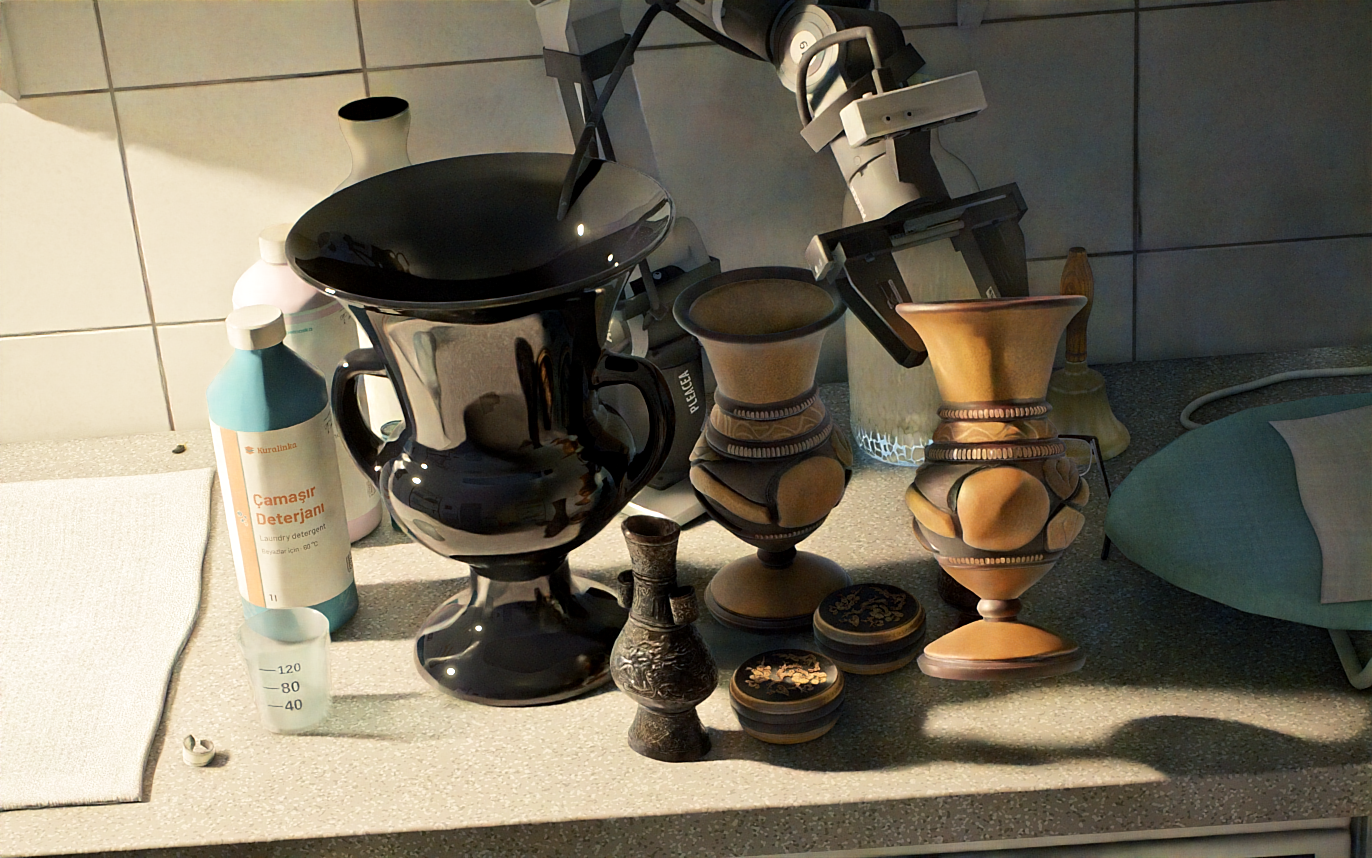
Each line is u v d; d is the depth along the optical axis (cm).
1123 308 237.4
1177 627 201.7
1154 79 227.5
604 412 197.1
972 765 189.0
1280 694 193.3
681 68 227.1
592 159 198.7
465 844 188.6
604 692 200.6
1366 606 187.2
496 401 188.7
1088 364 240.0
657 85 227.8
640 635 188.7
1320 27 225.3
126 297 237.2
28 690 206.5
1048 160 230.9
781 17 193.6
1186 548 195.3
